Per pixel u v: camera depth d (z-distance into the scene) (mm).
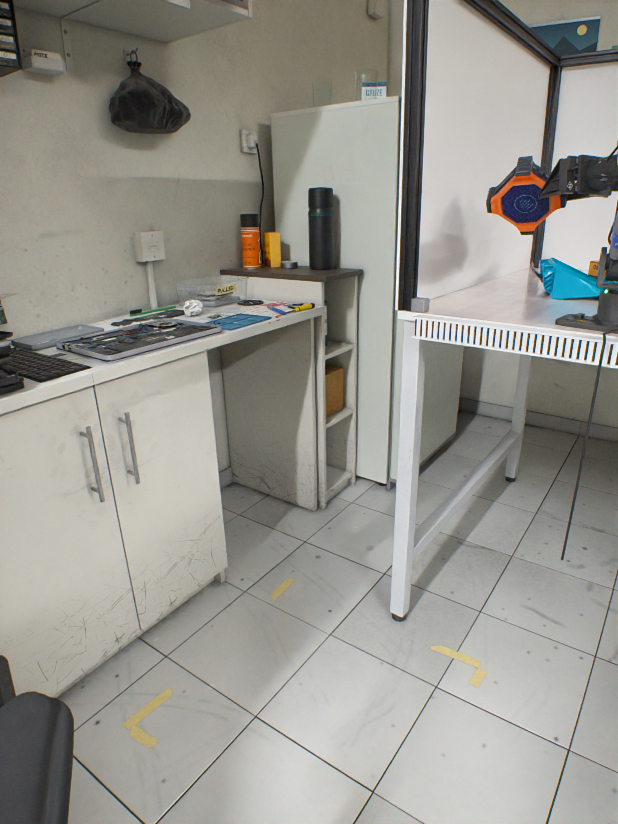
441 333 1036
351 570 1620
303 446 1863
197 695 1204
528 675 1234
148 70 1476
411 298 1088
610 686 1192
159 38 1452
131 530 1221
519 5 2091
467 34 1110
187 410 1291
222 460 2095
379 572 1609
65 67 1285
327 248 1754
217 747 1082
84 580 1138
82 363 1099
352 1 2160
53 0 1134
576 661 1266
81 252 1435
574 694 1177
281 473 1973
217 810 960
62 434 1028
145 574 1284
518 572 1589
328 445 2111
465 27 1096
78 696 1200
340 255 1842
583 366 2416
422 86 953
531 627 1377
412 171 998
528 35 1317
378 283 1792
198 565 1439
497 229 1494
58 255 1383
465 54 1121
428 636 1361
